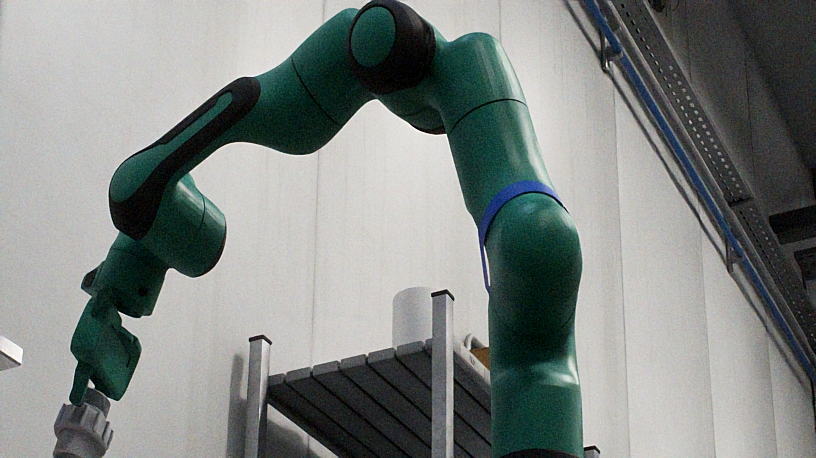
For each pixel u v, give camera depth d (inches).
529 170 76.65
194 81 138.62
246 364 138.88
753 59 362.86
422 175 180.49
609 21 251.97
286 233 149.27
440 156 186.18
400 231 172.60
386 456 149.84
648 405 245.43
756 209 313.57
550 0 233.61
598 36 253.10
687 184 289.48
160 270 89.56
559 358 75.86
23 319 112.32
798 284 339.46
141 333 125.18
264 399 135.71
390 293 167.78
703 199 289.29
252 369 136.48
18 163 114.64
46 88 119.11
